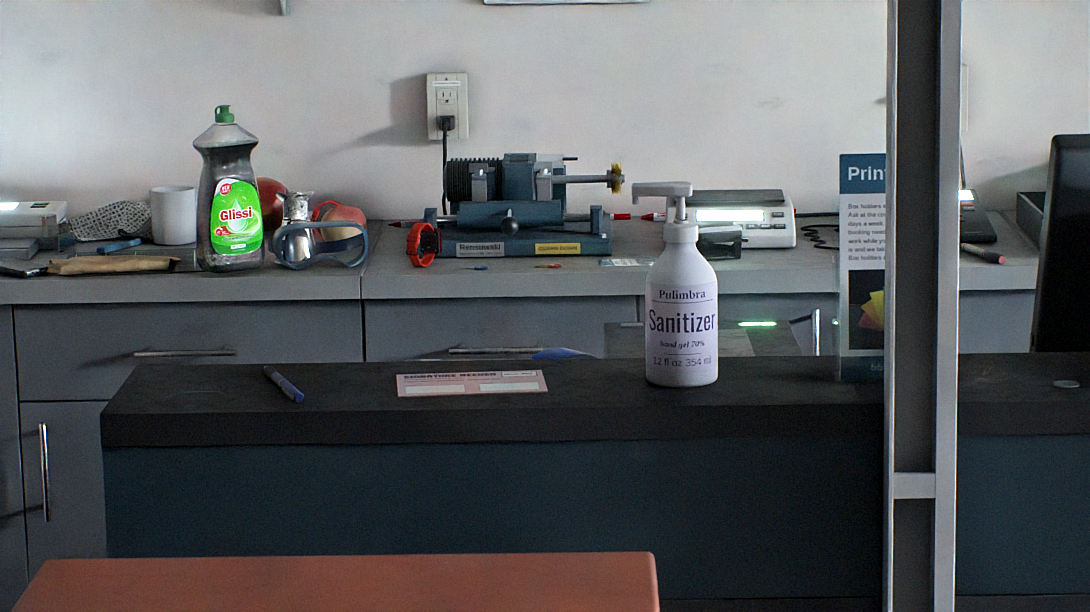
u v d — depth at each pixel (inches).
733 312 168.45
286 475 94.42
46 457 169.27
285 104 186.67
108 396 170.12
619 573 62.85
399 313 168.76
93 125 187.16
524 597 61.14
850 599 94.94
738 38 185.30
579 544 94.79
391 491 94.48
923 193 91.46
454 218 173.69
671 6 184.92
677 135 186.74
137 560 64.61
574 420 93.70
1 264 170.30
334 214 175.23
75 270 167.99
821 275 166.61
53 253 176.98
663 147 186.92
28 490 171.45
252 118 186.91
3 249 175.68
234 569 63.73
